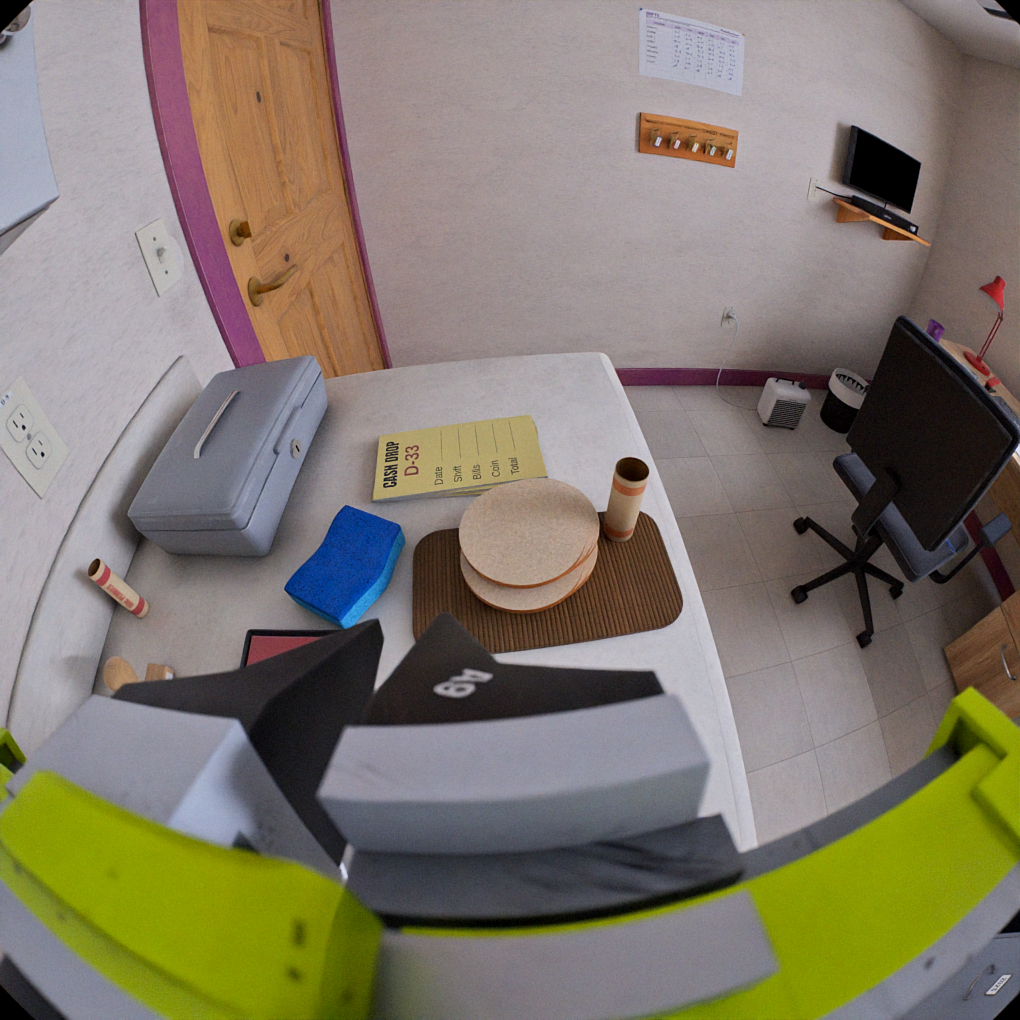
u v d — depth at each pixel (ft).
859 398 5.283
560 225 4.677
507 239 4.799
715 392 6.599
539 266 5.123
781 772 3.071
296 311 3.070
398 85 3.047
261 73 1.644
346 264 4.250
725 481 5.365
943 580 2.704
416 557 1.234
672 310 5.678
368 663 0.306
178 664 1.013
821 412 6.175
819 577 4.053
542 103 3.388
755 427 6.044
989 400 1.555
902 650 3.595
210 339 1.898
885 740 2.996
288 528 1.334
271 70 1.706
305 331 3.251
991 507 3.970
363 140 3.538
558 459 1.476
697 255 4.971
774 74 2.659
